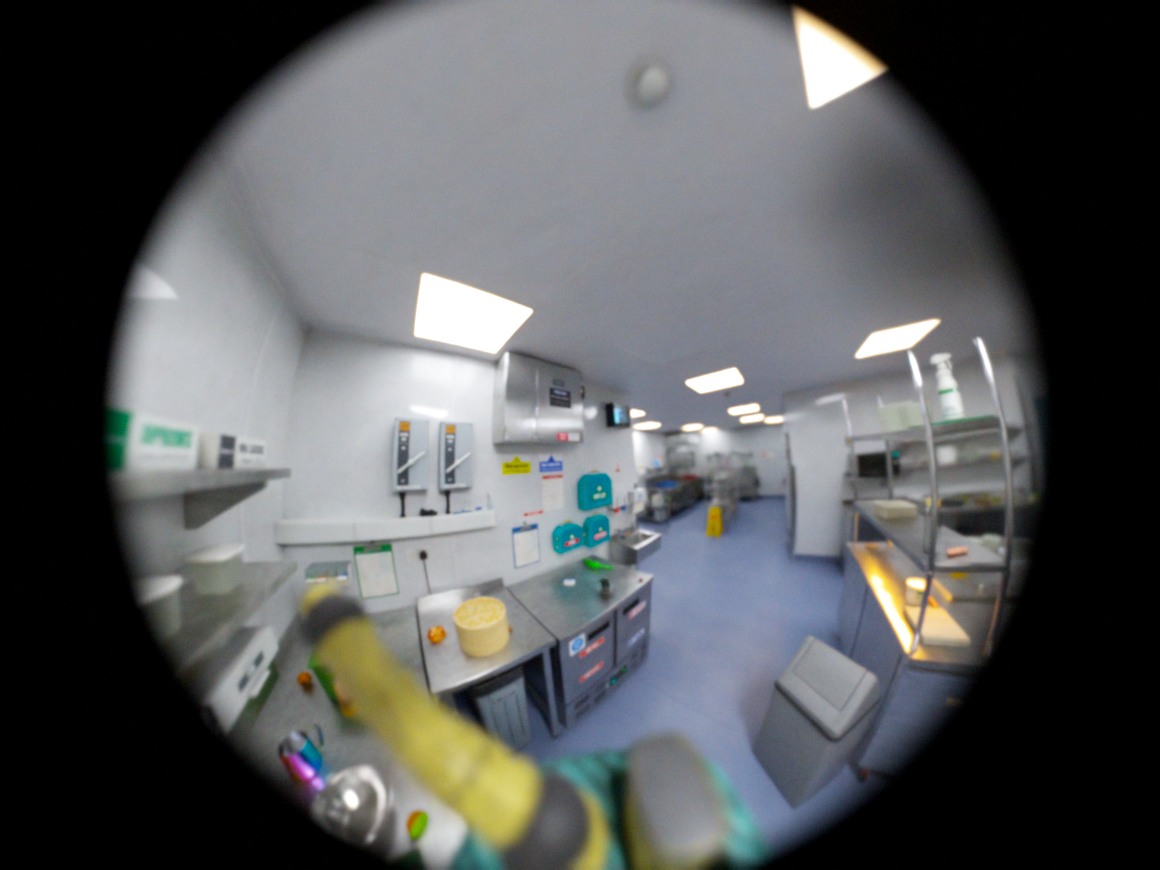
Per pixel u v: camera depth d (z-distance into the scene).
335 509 0.798
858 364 1.369
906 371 1.259
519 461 1.632
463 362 1.428
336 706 0.255
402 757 0.074
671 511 6.258
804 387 2.248
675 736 0.141
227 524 0.271
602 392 2.391
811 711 0.300
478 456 1.429
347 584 0.691
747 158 0.290
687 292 0.895
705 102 0.192
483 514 1.297
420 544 1.080
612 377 2.072
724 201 0.434
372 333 0.976
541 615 1.043
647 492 6.065
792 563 2.162
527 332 1.244
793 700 0.386
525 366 1.492
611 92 0.203
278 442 0.605
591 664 0.945
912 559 0.334
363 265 0.547
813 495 2.181
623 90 0.197
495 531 1.420
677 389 2.479
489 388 1.545
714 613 1.720
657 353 1.569
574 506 1.924
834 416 2.035
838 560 1.746
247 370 0.374
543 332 1.258
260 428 0.476
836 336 1.022
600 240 0.643
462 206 0.456
